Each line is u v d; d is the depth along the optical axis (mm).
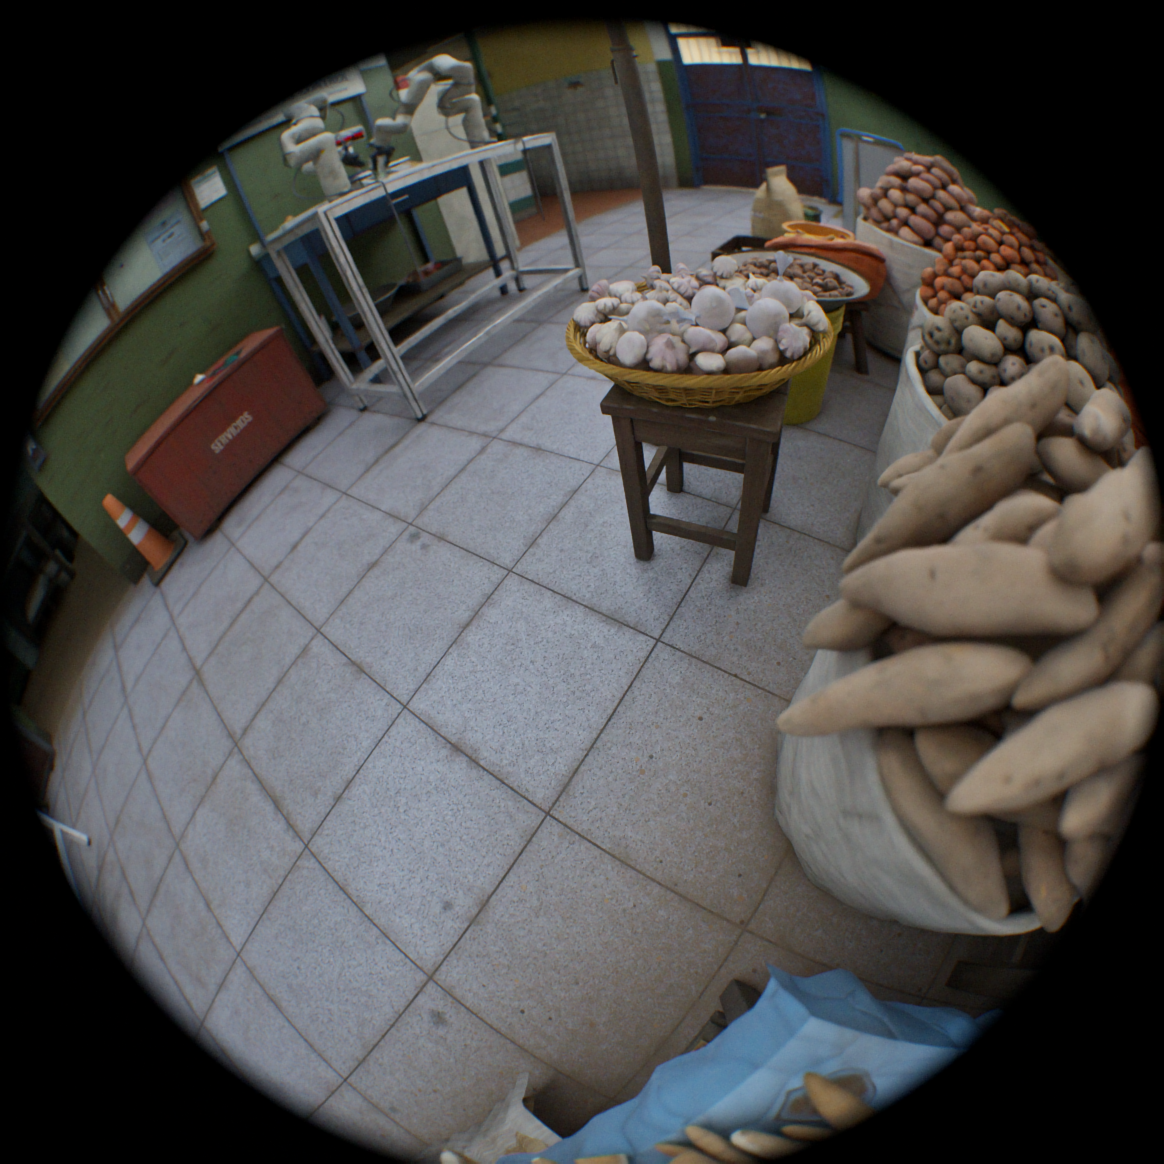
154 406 1329
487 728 875
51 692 1389
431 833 777
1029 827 200
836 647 348
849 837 357
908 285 1016
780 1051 206
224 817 850
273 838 808
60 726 1205
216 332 1435
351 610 1116
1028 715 176
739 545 833
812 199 3144
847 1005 235
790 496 1042
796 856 642
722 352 555
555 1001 579
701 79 2341
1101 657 127
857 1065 176
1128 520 105
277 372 1495
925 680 224
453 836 768
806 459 1100
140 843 825
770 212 1586
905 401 580
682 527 879
